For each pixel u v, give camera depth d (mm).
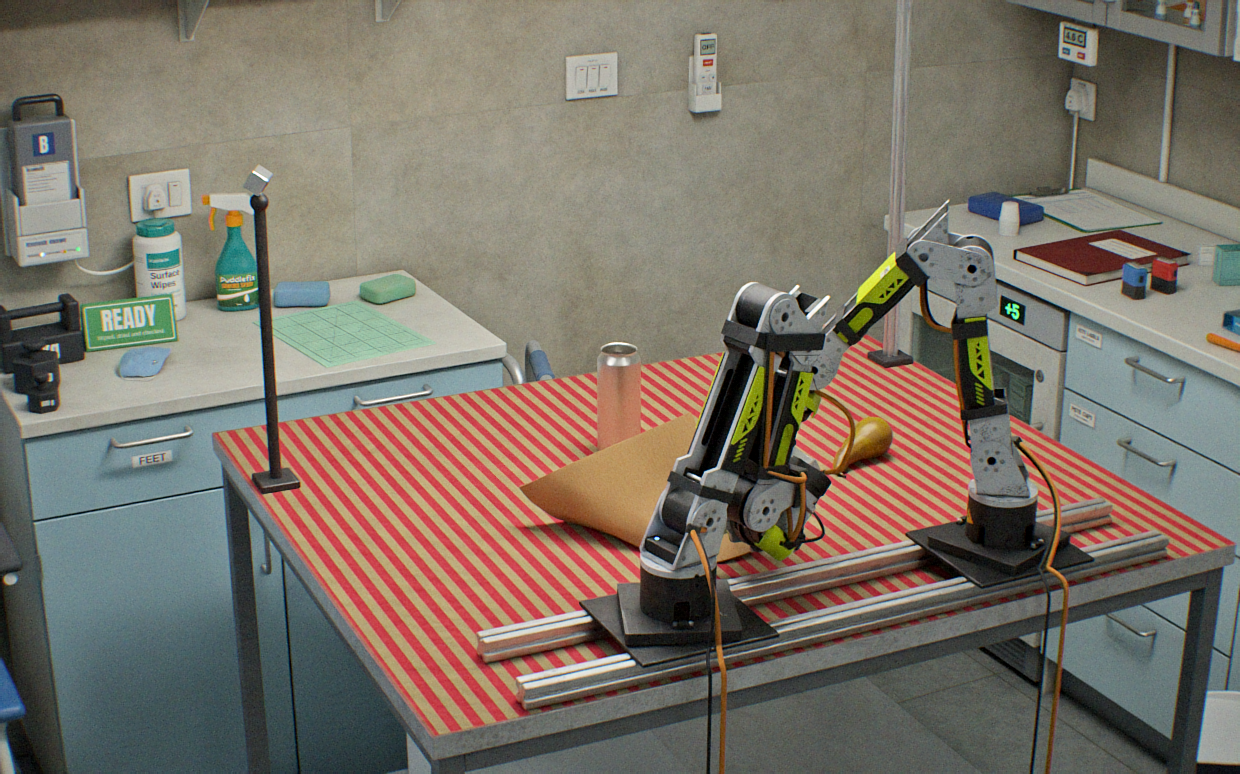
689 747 3488
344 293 3768
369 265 3885
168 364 3386
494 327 4060
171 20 3543
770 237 4312
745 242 4286
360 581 2606
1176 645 3674
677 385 3317
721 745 2342
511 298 4058
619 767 2982
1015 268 3939
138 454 3238
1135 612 3772
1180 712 2814
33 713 3612
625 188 4104
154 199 3596
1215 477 3509
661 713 2369
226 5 3584
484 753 2276
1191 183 4269
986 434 2551
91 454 3198
